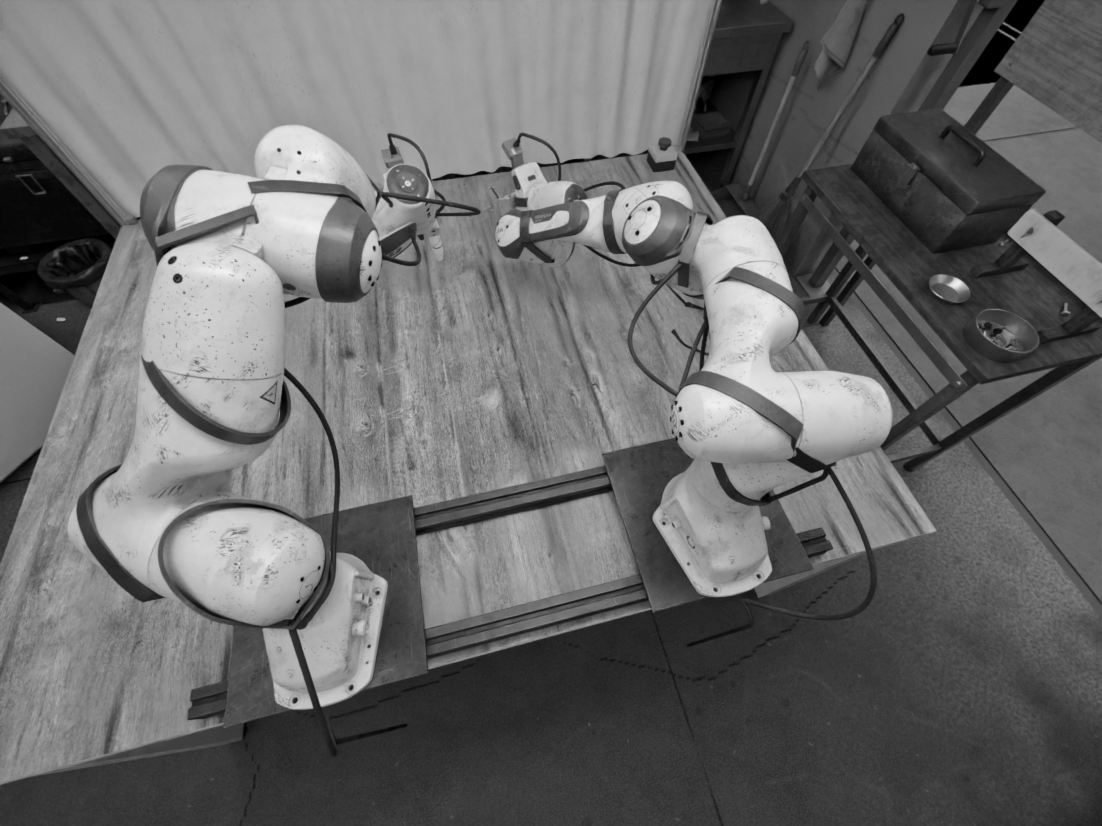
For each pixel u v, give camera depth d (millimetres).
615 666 1423
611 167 1489
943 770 1303
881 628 1489
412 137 1322
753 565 754
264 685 707
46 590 815
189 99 1134
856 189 1400
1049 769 1308
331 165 516
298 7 1048
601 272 1242
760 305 580
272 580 433
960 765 1309
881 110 1688
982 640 1475
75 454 949
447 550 860
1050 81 1180
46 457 944
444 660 768
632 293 1204
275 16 1054
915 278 1207
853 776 1293
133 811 1233
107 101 1101
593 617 805
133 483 421
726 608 1513
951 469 1780
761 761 1308
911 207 1286
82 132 1150
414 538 824
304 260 459
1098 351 1089
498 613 769
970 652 1457
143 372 399
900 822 1244
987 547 1628
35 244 2004
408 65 1190
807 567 808
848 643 1465
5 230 1865
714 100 2650
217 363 398
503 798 1258
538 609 773
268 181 458
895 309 1251
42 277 1795
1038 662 1445
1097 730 1357
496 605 812
